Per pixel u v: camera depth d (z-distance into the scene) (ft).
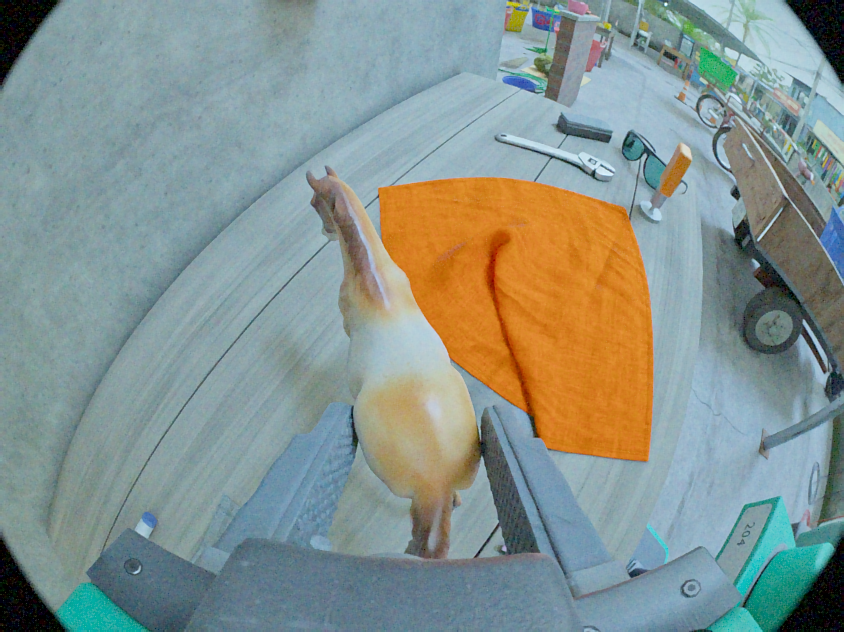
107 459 0.717
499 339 1.013
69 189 0.494
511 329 0.998
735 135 3.516
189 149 0.905
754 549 0.376
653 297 1.113
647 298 1.101
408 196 1.321
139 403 0.854
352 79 1.398
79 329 0.732
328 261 1.157
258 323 1.032
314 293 1.091
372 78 1.507
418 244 1.193
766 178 2.350
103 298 0.819
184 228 1.082
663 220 1.354
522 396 0.924
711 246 5.056
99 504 0.605
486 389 0.940
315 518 0.249
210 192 1.114
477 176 1.407
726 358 3.784
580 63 5.979
